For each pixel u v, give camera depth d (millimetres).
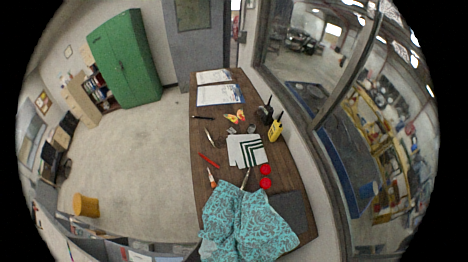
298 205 337
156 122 1814
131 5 702
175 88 2352
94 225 707
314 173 410
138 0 688
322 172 387
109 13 576
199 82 886
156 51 1625
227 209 384
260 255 286
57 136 868
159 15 1090
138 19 910
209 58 1774
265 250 270
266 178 481
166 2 799
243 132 629
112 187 1140
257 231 286
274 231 280
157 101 2120
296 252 465
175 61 1644
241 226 316
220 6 1057
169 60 1864
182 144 1600
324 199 341
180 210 1125
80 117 1295
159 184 1272
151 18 1079
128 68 1336
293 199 351
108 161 1354
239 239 295
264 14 493
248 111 717
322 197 354
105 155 1405
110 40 817
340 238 219
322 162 396
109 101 1998
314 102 674
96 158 1346
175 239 926
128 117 1889
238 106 739
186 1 1024
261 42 674
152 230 940
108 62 1070
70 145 1392
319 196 372
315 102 675
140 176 1299
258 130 639
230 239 328
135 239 749
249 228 295
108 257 314
